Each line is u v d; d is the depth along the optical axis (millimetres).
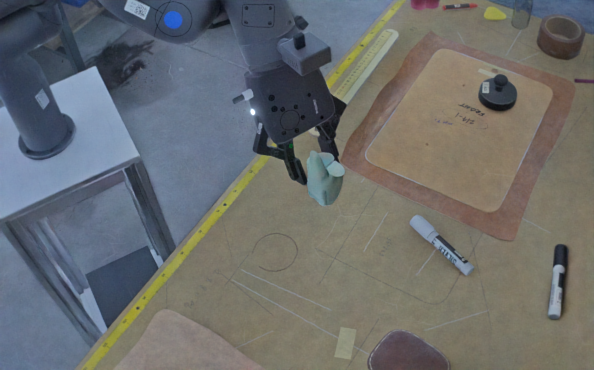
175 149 2387
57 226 2200
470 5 1408
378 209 1092
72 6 2656
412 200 1097
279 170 1157
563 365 893
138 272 1774
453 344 931
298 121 832
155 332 970
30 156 1221
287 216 1094
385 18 1408
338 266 1028
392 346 904
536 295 970
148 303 1006
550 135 1167
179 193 2258
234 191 1134
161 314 989
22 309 1999
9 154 1242
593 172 1110
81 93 1337
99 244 2143
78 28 2564
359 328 959
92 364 943
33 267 1280
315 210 1098
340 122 1220
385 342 914
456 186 1104
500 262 1011
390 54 1332
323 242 1058
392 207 1092
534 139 1163
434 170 1129
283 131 827
